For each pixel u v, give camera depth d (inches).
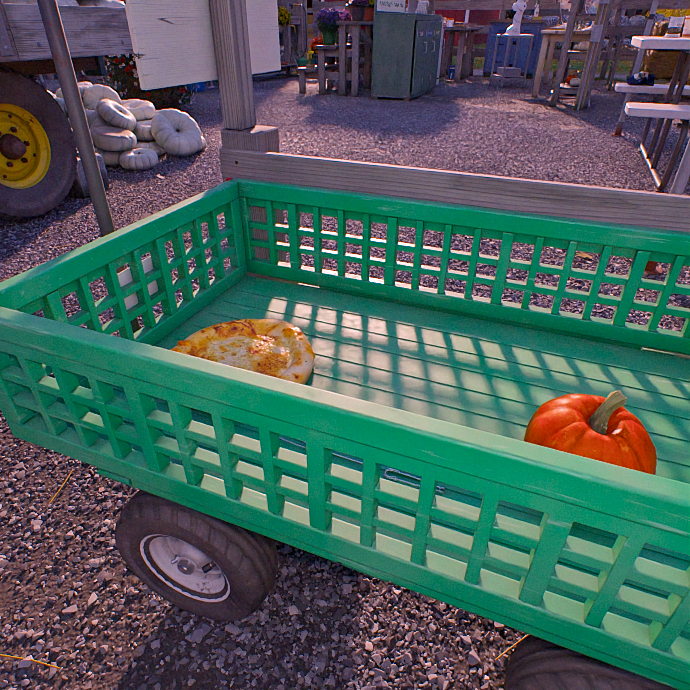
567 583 15.94
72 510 38.49
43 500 39.19
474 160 137.52
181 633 30.80
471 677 28.82
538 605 16.97
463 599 18.23
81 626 31.12
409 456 15.52
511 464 14.14
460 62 316.10
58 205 96.27
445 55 343.97
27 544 35.80
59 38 24.83
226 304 37.89
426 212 33.83
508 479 14.47
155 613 31.75
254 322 33.36
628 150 149.22
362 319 36.09
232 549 26.19
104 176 108.98
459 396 28.71
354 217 36.44
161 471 22.04
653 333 32.27
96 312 27.96
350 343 33.28
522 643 23.95
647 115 101.53
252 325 33.04
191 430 19.52
